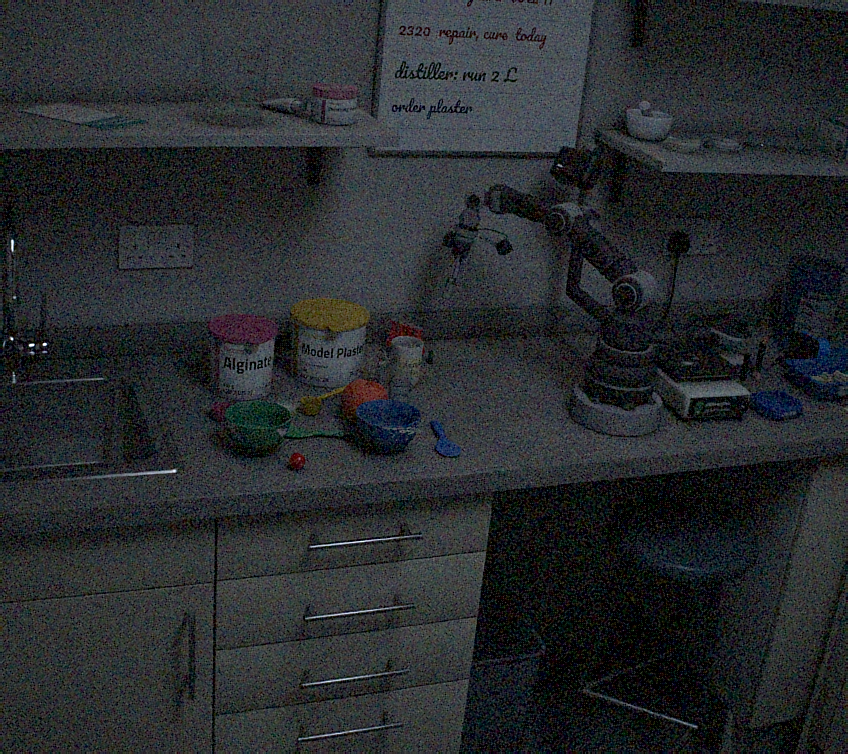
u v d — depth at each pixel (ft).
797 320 9.082
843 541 8.406
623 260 7.369
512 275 8.758
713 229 9.193
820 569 8.432
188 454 6.742
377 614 7.186
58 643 6.501
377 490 6.686
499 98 8.144
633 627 10.367
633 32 8.340
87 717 6.753
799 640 8.654
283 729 7.281
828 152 8.650
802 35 8.833
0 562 6.192
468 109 8.097
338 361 7.696
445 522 7.097
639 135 8.297
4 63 6.962
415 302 8.567
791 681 8.808
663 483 9.814
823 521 8.248
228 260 7.956
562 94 8.296
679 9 8.394
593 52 8.294
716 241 9.246
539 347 8.753
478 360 8.416
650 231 9.029
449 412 7.587
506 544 9.698
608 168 8.694
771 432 7.764
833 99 9.156
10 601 6.300
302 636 7.057
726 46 8.643
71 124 6.624
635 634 10.341
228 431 6.739
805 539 8.252
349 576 7.007
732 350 8.948
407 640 7.344
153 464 6.577
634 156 8.077
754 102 8.913
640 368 7.446
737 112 8.894
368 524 6.912
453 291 8.639
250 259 8.008
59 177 7.347
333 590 7.006
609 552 10.122
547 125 8.348
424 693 7.561
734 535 8.169
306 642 7.084
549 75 8.206
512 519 9.620
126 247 7.650
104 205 7.518
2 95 7.030
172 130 6.672
